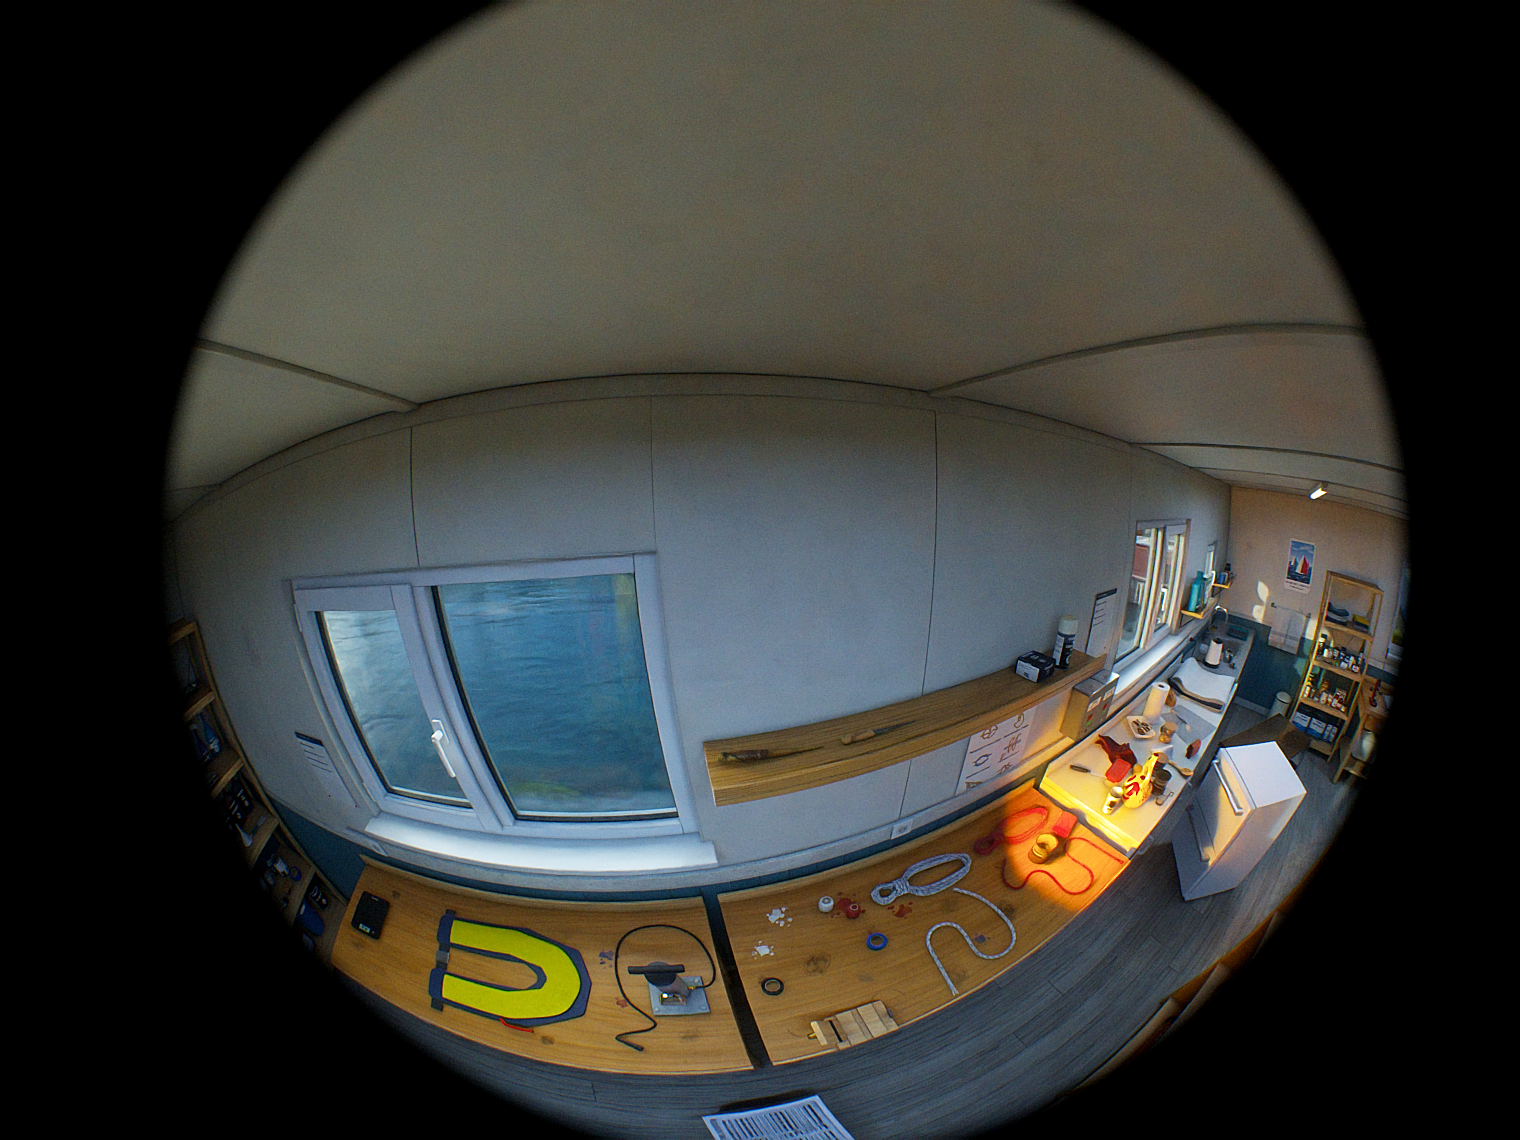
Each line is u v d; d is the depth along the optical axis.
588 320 0.393
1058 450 1.022
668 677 0.813
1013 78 0.056
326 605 0.485
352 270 0.109
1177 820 1.207
